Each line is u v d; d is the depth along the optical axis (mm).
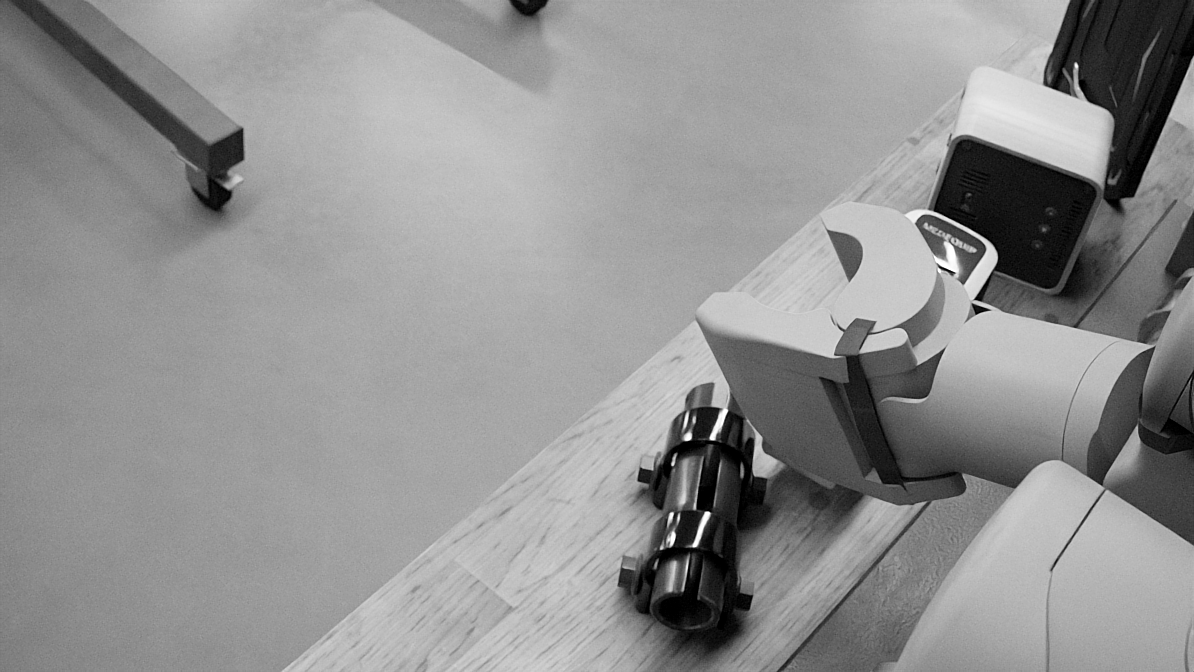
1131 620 256
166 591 1789
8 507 1833
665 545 757
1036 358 564
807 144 2491
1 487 1852
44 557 1793
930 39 2742
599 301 2199
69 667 1698
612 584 804
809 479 867
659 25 2660
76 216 2186
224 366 2034
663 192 2369
